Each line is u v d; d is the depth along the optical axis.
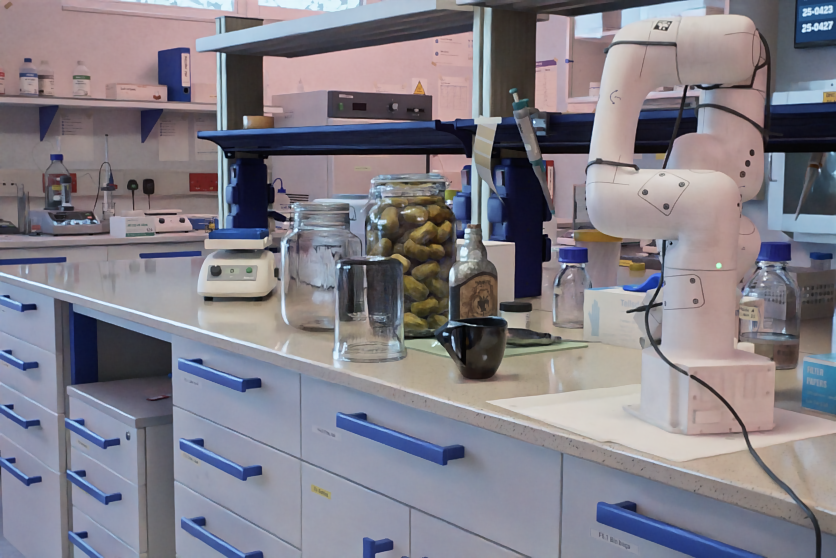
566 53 5.605
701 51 1.295
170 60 5.043
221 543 1.950
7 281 2.906
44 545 2.921
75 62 4.952
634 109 1.329
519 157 2.480
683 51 1.303
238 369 1.946
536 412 1.317
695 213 1.231
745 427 1.189
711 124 1.375
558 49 6.140
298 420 1.784
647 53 1.320
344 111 5.023
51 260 4.213
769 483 1.033
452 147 2.517
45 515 2.898
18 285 2.829
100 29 5.003
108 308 2.326
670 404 1.223
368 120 5.098
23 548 3.079
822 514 0.965
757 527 1.071
